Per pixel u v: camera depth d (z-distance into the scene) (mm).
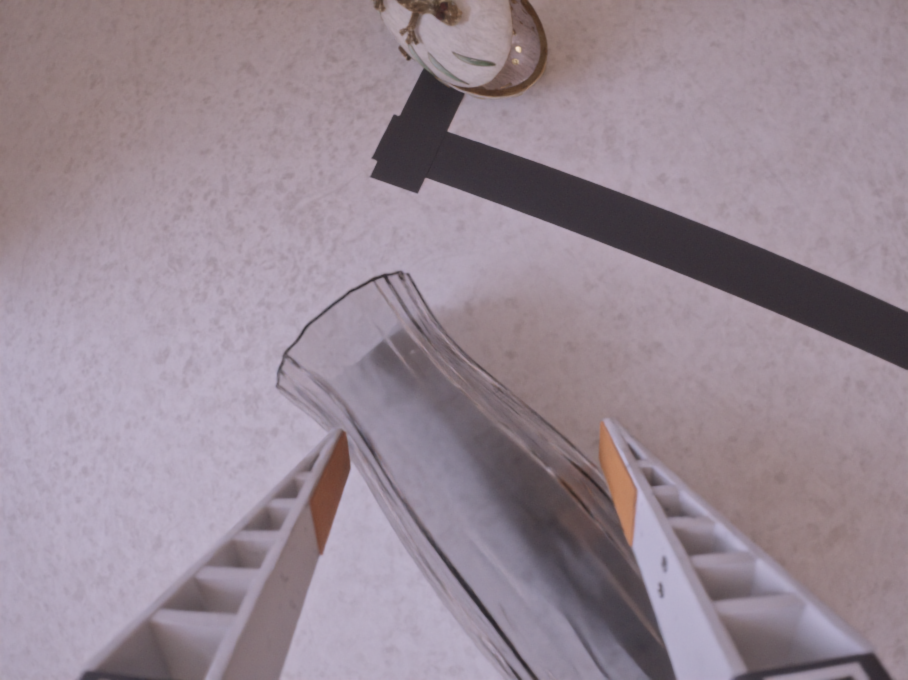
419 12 217
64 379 273
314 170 273
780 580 105
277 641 117
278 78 285
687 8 262
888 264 229
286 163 275
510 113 264
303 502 146
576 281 247
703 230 243
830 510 217
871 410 221
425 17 221
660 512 132
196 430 259
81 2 319
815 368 227
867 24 249
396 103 273
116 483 260
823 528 216
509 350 246
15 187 300
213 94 289
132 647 99
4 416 275
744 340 233
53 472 266
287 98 282
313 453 173
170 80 295
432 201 262
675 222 245
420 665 228
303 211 270
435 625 231
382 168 267
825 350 228
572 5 270
